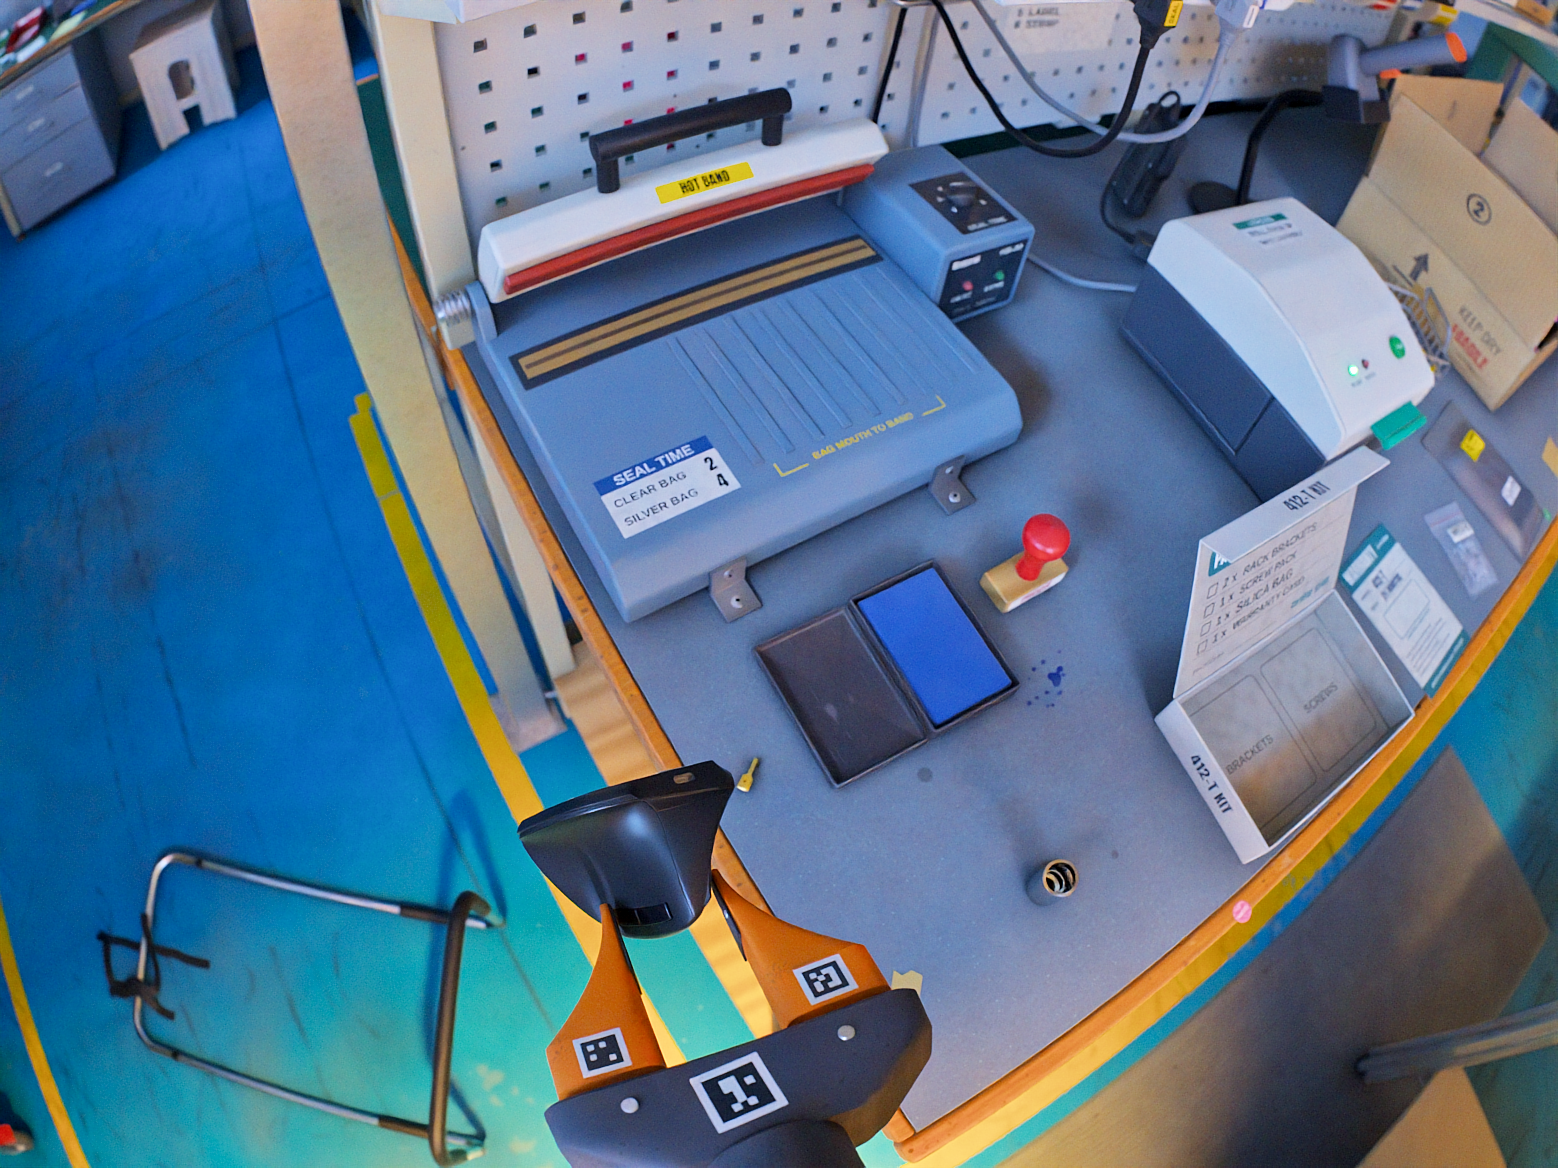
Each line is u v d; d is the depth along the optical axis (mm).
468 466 1562
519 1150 1132
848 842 563
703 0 602
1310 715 622
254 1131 1075
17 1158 903
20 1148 900
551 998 1258
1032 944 535
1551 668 1661
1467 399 837
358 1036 1189
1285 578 586
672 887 345
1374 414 618
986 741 602
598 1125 260
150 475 1660
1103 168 952
